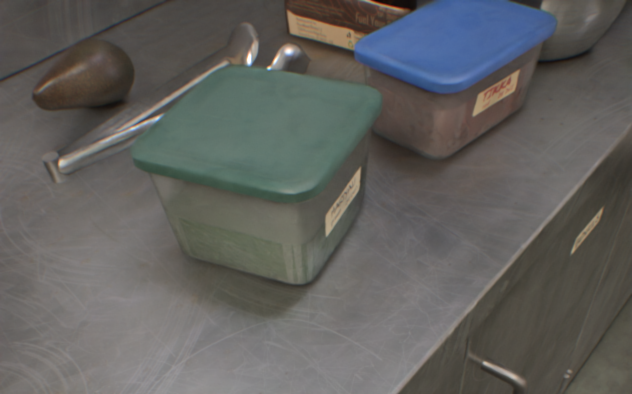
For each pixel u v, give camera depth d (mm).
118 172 632
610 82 689
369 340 472
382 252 533
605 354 1442
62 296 521
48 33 790
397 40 592
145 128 640
